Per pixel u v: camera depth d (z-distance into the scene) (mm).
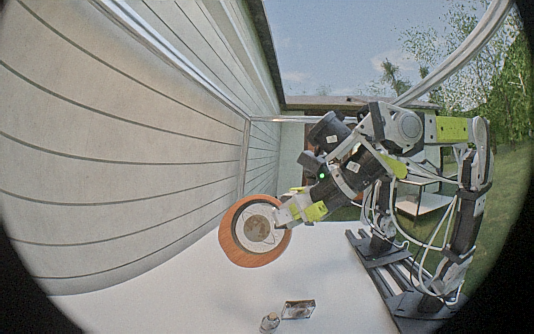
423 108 2413
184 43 462
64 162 101
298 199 172
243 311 133
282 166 3610
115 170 229
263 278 275
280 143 3812
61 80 99
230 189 869
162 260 275
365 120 161
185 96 496
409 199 1500
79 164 138
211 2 210
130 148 281
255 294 202
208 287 205
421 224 858
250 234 222
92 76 175
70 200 89
